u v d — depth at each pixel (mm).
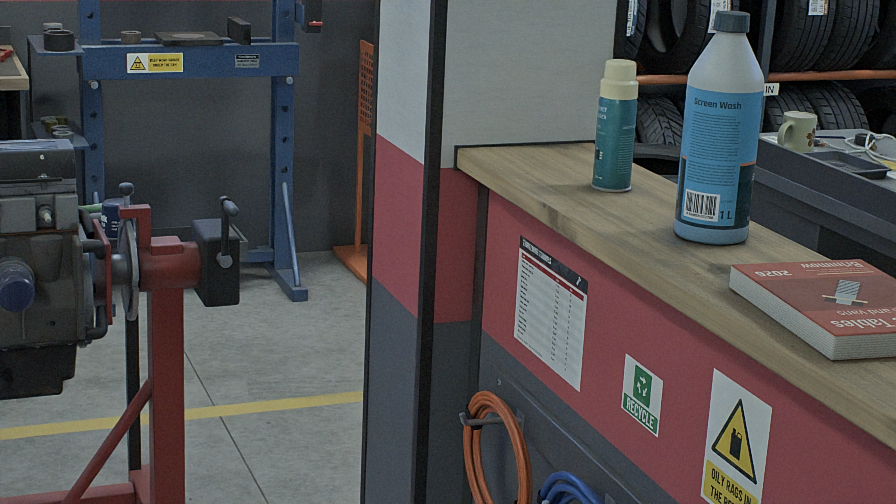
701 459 1548
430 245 2090
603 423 1764
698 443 1552
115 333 4993
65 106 5480
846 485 1308
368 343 2377
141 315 5180
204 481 3929
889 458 1248
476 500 2048
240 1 5607
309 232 5992
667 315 1598
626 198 1823
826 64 6022
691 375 1557
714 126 1594
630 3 5481
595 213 1746
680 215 1649
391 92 2193
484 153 2032
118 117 5565
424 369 2146
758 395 1435
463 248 2114
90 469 3166
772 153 3949
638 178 1929
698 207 1626
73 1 5379
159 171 5685
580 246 1704
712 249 1619
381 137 2253
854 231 3702
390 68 2191
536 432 1928
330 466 4054
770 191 4049
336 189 5980
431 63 2014
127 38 5151
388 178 2233
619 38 2104
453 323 2145
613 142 1830
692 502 1572
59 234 2917
